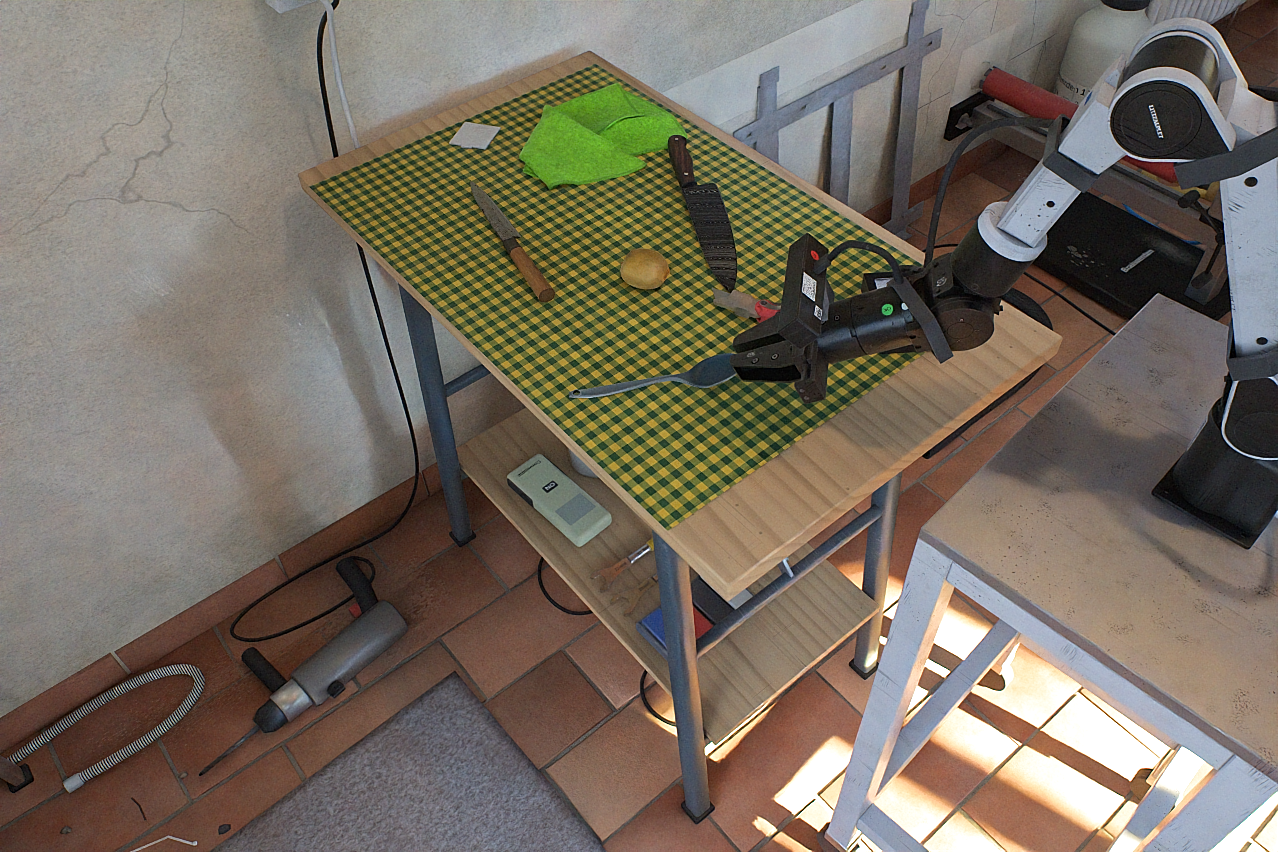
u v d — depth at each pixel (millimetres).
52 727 1674
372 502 1898
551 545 1633
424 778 1612
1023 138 2383
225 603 1797
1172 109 663
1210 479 868
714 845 1531
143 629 1716
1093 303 2318
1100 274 2309
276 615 1825
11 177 1170
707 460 998
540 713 1683
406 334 1713
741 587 921
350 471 1818
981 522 895
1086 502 906
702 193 1281
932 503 1950
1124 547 873
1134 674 796
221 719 1692
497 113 1440
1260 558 861
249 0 1228
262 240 1431
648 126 1394
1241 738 756
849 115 2139
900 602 983
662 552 1110
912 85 2226
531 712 1685
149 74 1203
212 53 1236
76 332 1332
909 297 889
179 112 1252
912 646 1011
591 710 1684
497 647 1769
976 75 2416
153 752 1657
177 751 1657
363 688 1727
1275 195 688
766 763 1614
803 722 1658
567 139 1350
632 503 984
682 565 1130
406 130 1419
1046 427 967
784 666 1476
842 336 931
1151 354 1029
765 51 1881
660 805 1574
